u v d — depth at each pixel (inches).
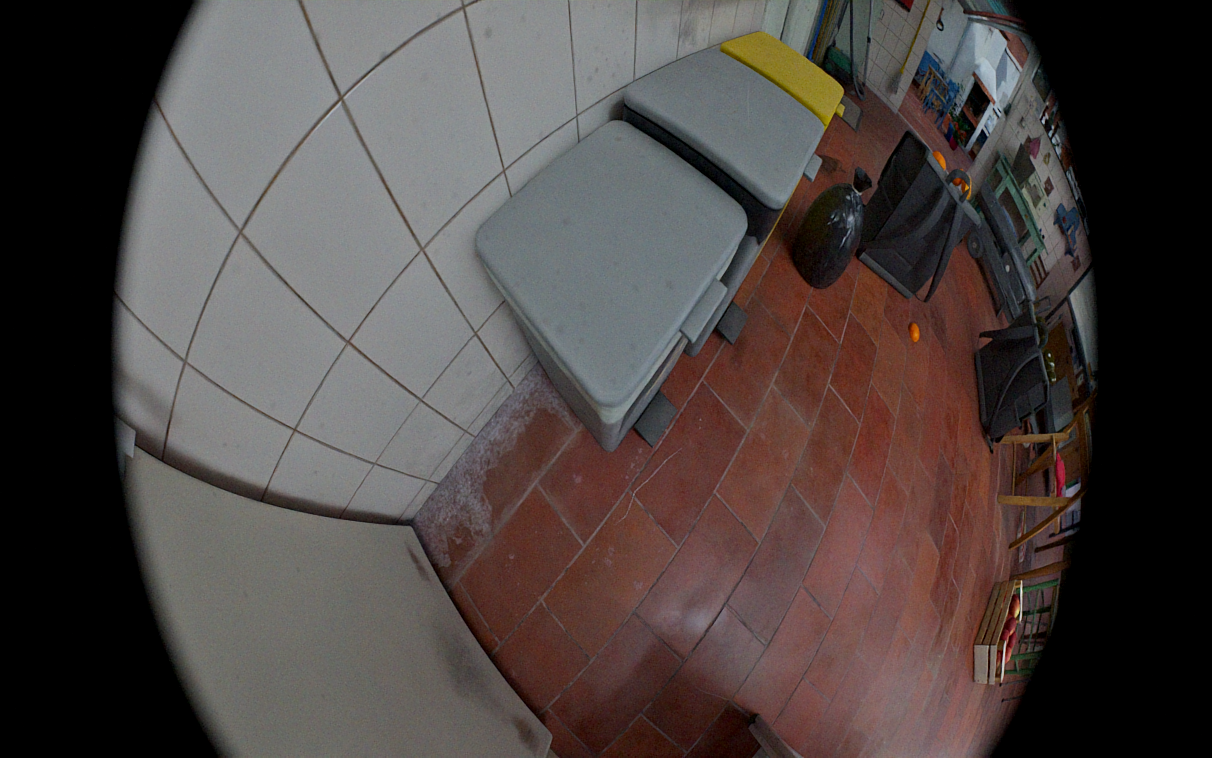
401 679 10.66
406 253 12.77
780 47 21.70
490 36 9.69
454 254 15.60
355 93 6.62
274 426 8.77
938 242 23.12
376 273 11.73
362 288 11.36
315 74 4.79
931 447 25.37
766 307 33.17
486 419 28.68
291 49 3.42
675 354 20.19
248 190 4.29
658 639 22.18
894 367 29.95
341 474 14.73
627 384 11.26
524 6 9.77
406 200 11.28
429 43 7.87
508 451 28.28
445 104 10.19
